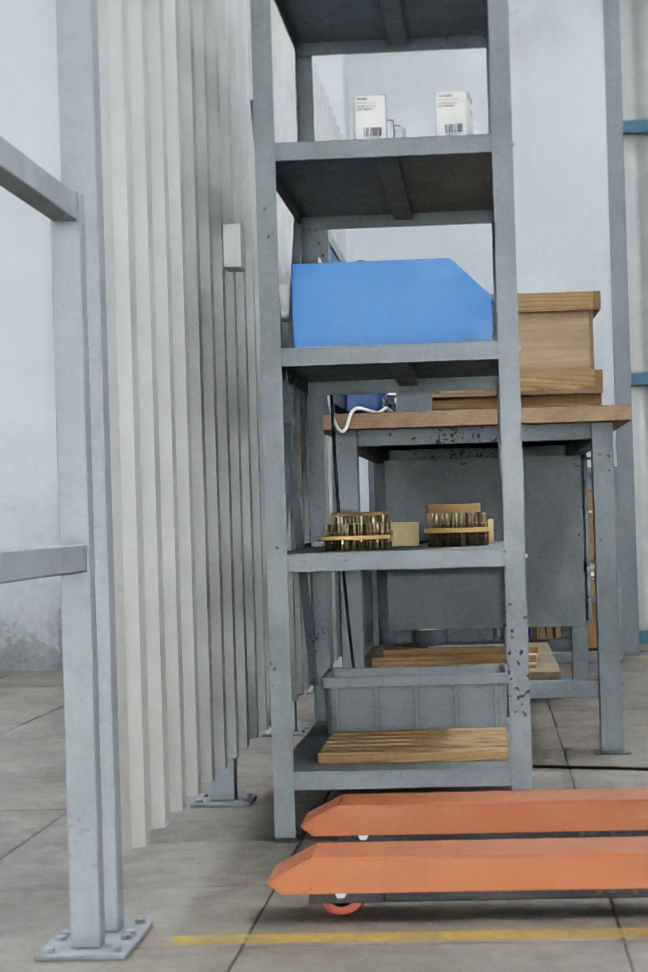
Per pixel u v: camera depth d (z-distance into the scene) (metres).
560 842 3.286
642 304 9.195
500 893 3.218
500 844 3.284
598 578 5.314
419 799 3.831
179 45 4.095
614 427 5.733
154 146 3.700
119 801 3.175
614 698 5.308
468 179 4.541
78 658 3.027
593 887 3.179
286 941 3.070
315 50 5.037
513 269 4.009
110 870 3.137
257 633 5.078
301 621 6.118
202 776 4.081
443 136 4.023
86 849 3.024
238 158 4.900
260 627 5.084
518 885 3.186
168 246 3.736
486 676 4.635
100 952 2.992
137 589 3.303
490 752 4.117
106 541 3.143
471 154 4.227
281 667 4.031
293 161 4.245
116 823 3.145
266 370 4.038
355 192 4.674
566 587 6.620
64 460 3.031
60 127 3.153
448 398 5.468
